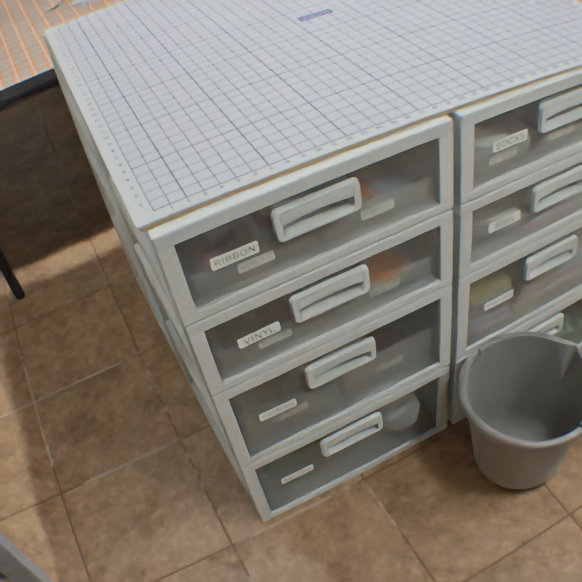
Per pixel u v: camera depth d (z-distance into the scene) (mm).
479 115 1061
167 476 1650
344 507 1530
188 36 1389
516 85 1078
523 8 1295
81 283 2202
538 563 1359
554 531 1404
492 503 1479
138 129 1134
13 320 2127
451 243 1222
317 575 1422
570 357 1413
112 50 1405
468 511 1476
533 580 1334
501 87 1076
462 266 1276
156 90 1229
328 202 1030
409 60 1177
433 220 1163
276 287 1096
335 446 1475
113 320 2060
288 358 1212
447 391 1532
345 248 1109
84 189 2592
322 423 1386
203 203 964
